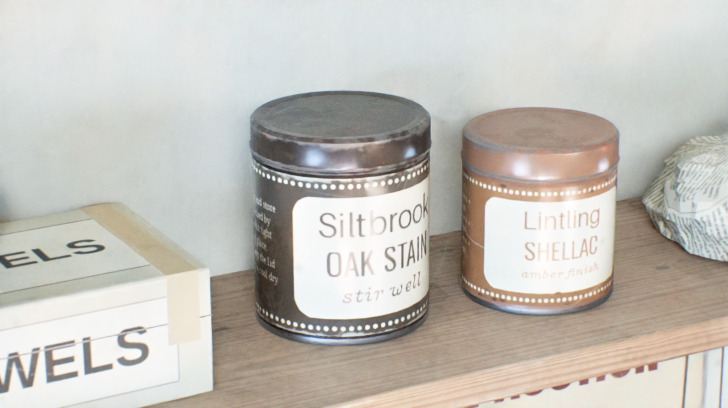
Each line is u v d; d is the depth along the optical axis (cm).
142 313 93.0
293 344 102.3
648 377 131.0
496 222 105.0
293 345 102.1
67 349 91.5
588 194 104.3
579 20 119.7
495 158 103.8
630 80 123.1
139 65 106.3
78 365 92.0
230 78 109.3
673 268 113.0
